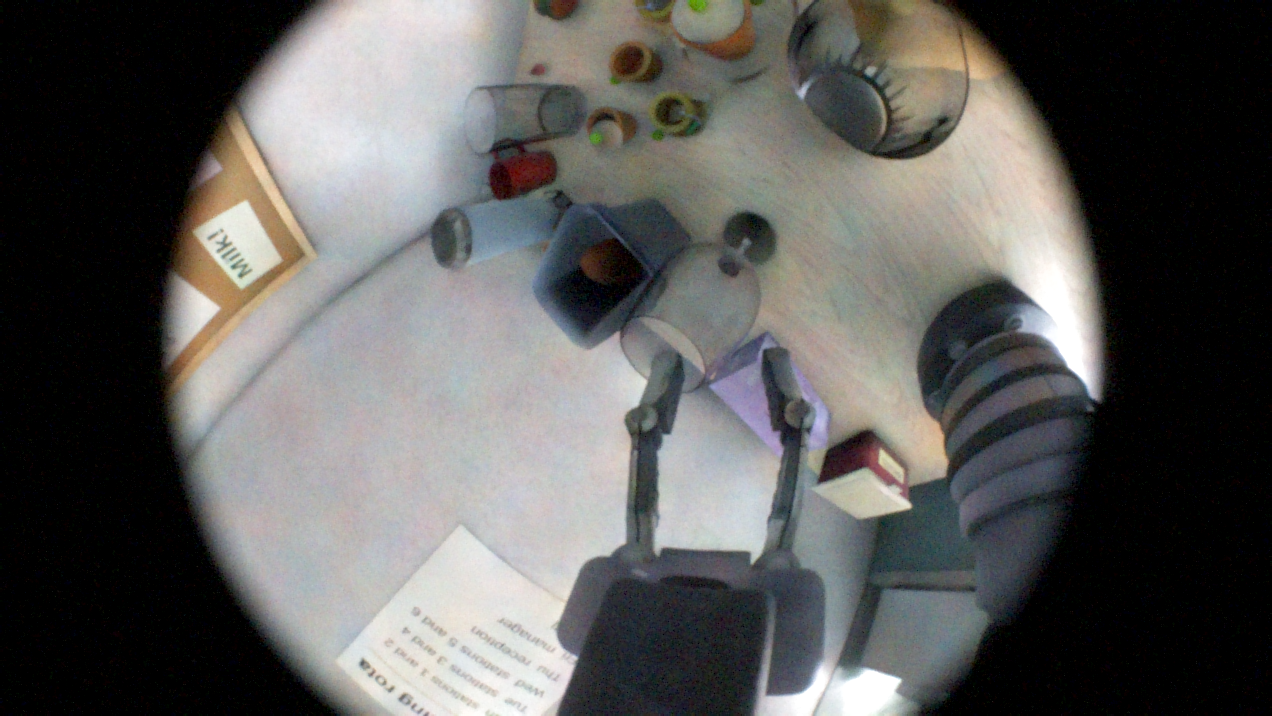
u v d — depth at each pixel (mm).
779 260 272
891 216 147
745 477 428
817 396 344
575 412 397
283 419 154
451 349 370
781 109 150
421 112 224
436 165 350
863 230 179
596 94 233
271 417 138
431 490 256
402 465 252
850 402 310
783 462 63
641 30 139
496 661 139
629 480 73
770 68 122
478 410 344
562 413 390
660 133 217
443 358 358
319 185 147
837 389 316
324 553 108
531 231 333
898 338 208
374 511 194
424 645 110
